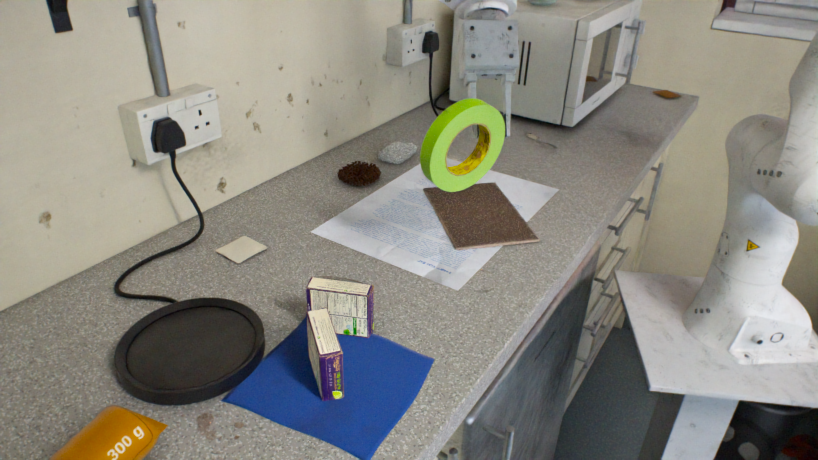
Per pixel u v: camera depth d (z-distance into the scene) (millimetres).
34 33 762
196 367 722
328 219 1073
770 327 1010
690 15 1688
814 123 833
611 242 1522
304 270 932
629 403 1912
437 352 778
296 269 934
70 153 849
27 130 790
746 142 949
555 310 982
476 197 1148
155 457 628
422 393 715
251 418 676
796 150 844
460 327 823
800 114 846
